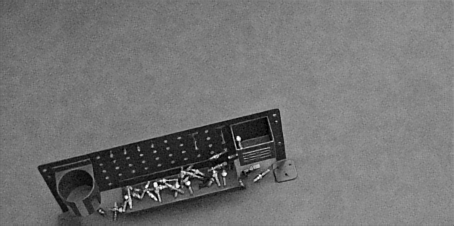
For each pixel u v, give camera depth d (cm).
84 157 181.8
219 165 191.9
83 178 186.0
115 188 193.0
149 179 192.6
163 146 184.2
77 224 194.8
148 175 191.3
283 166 196.5
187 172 190.1
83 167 183.4
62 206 194.8
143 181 192.8
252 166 196.4
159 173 191.5
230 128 183.9
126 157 184.7
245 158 183.1
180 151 186.9
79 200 186.6
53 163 181.3
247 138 187.6
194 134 182.8
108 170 187.1
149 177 192.0
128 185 192.9
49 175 184.4
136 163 187.1
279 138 190.4
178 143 184.4
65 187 185.4
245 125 183.8
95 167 185.3
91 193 180.4
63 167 182.6
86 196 186.9
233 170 192.1
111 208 194.4
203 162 191.6
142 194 190.8
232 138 186.9
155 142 182.6
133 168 188.4
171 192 191.1
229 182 190.8
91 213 184.7
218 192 188.6
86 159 182.3
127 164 186.8
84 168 183.2
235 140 186.2
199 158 190.3
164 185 191.1
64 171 183.4
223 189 188.3
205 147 187.5
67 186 185.9
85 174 184.3
